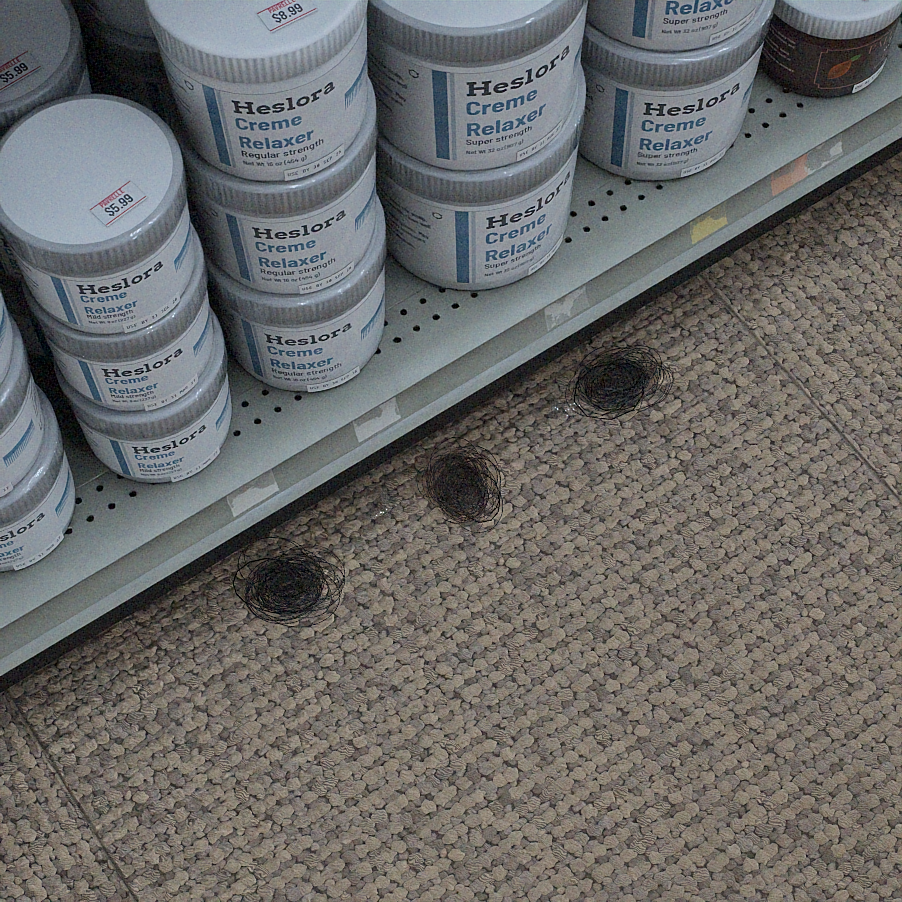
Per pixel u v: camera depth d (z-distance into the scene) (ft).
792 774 3.636
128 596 3.412
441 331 3.534
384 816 3.609
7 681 3.696
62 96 2.913
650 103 3.457
